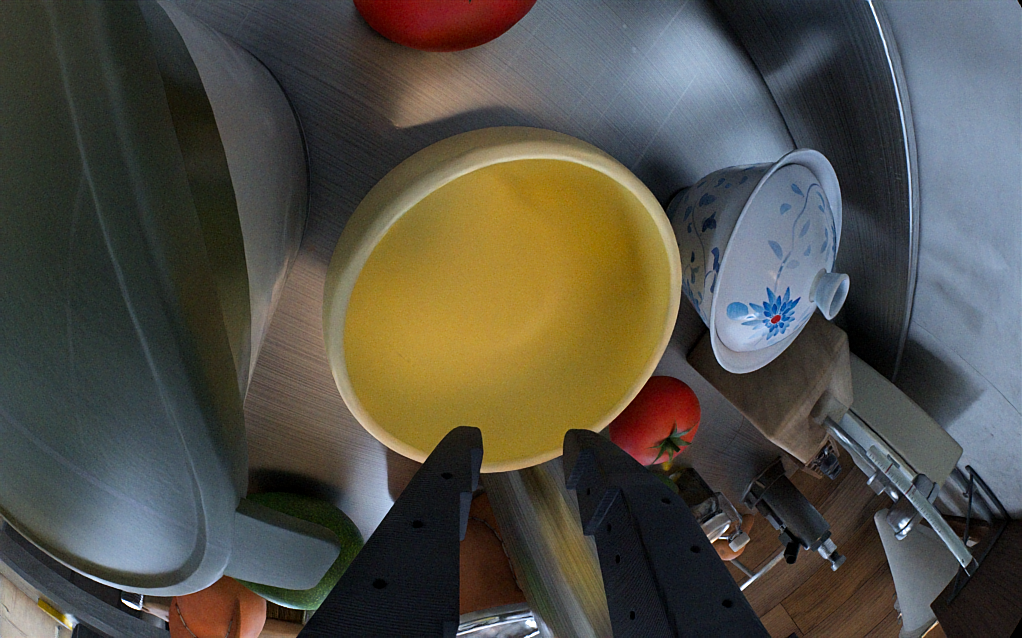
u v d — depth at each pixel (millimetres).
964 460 219
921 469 180
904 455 206
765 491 434
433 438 138
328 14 92
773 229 102
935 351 211
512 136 83
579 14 116
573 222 148
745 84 149
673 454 199
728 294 117
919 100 79
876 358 311
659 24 124
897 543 363
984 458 152
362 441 182
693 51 134
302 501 167
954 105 56
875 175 128
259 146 58
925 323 207
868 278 216
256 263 56
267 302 69
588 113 138
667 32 127
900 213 128
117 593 1051
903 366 311
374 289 135
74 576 798
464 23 78
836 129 131
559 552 132
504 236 148
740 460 377
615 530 50
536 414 160
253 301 55
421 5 71
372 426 106
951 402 215
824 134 144
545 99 131
